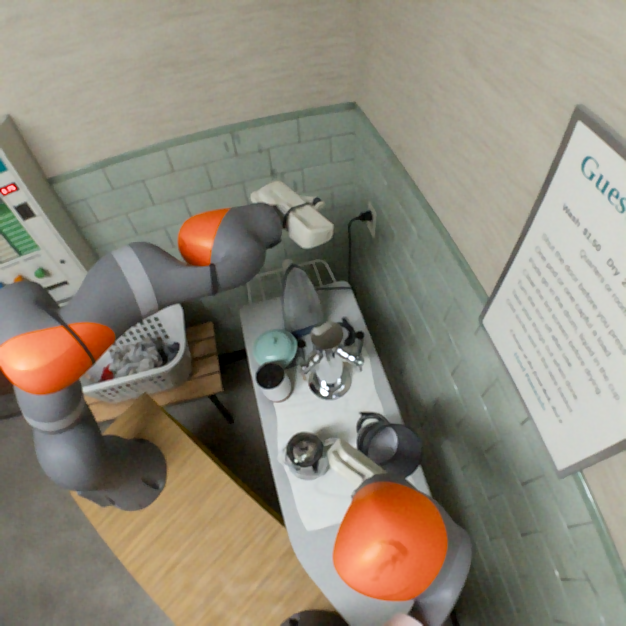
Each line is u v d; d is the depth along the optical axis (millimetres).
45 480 1783
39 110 825
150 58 830
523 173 500
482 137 567
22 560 1541
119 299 591
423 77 678
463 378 874
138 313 630
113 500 1029
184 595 948
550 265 484
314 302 1091
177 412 1996
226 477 1140
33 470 1811
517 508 726
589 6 291
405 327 1212
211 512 1082
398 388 1474
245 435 1920
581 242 415
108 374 1572
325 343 891
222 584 968
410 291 1087
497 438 766
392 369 1494
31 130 857
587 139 357
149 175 1105
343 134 1187
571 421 505
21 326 501
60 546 1598
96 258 1273
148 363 1504
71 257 1106
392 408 1064
